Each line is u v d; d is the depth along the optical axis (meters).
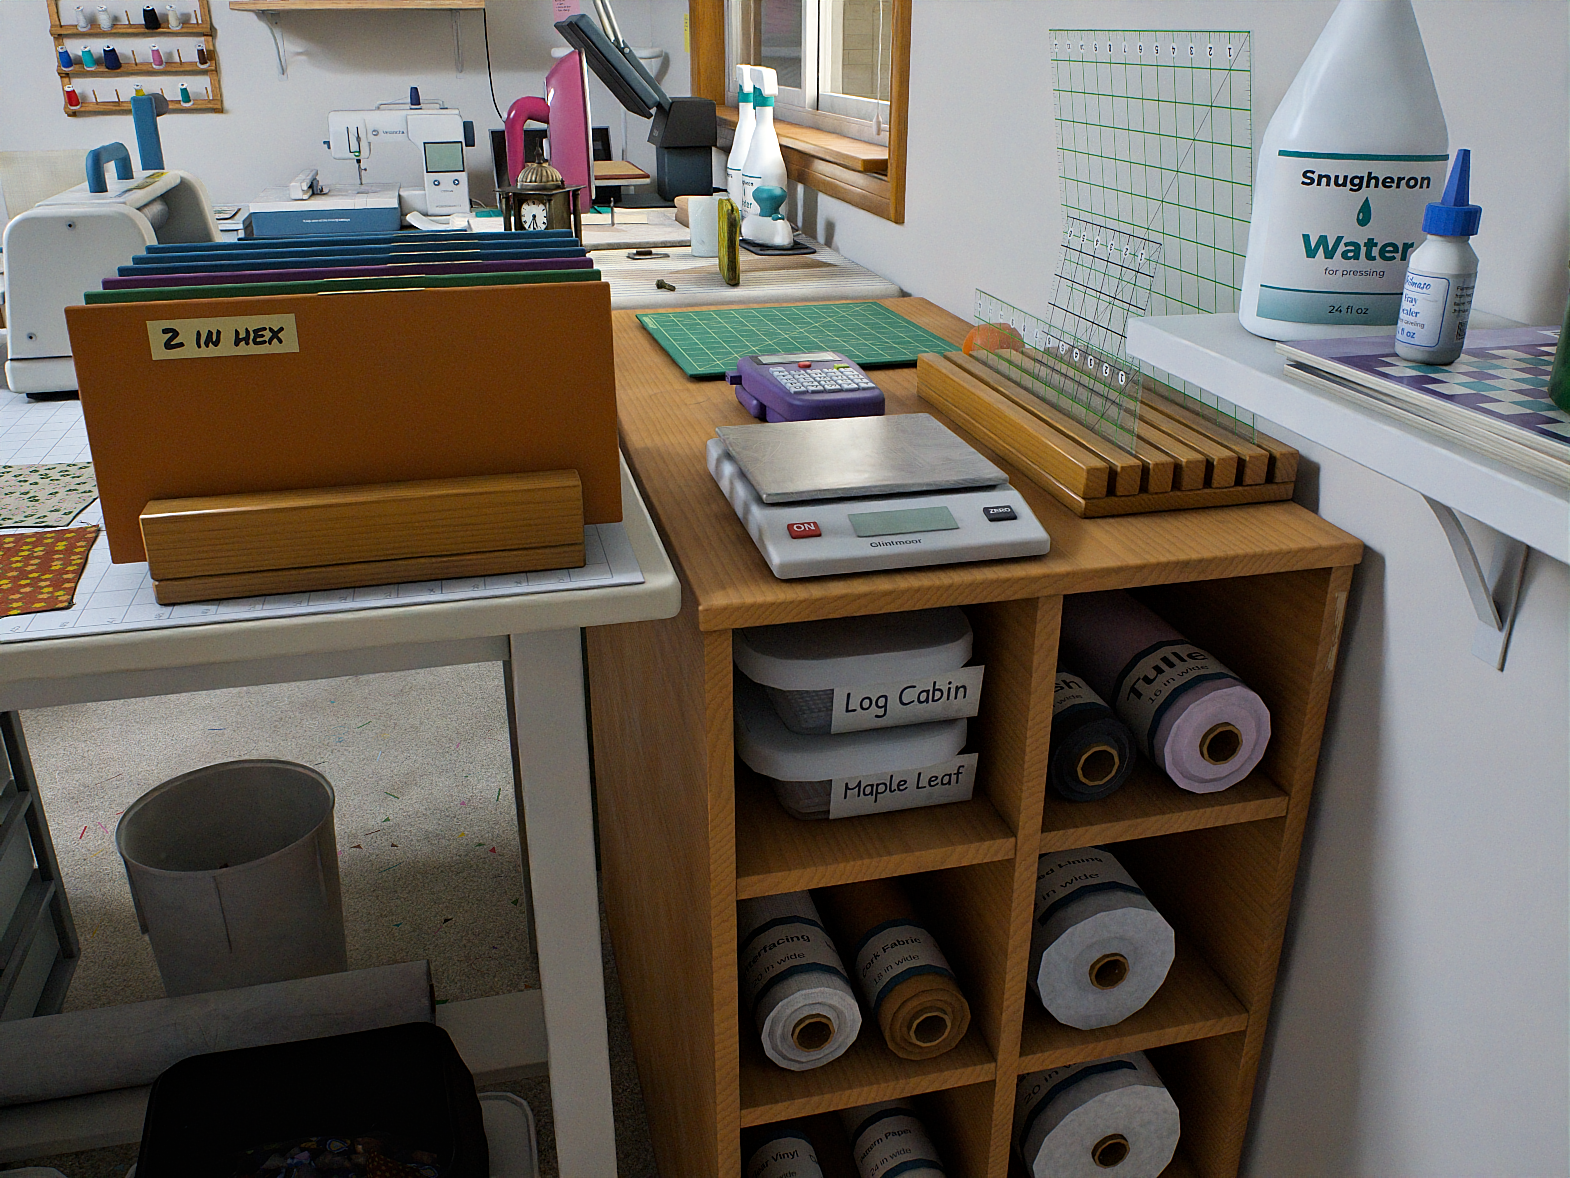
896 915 1.080
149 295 0.766
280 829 1.703
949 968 1.039
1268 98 0.989
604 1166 1.023
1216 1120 1.140
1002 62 1.451
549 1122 1.582
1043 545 0.865
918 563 0.846
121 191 1.221
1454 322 0.588
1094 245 1.079
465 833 2.154
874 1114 1.159
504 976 1.829
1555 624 0.767
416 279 0.801
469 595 0.770
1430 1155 0.917
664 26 3.545
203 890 1.461
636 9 3.731
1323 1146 1.044
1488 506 0.504
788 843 0.931
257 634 0.740
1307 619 0.949
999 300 1.161
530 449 0.807
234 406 0.755
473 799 2.250
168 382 0.742
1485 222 0.790
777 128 2.386
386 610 0.757
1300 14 0.941
